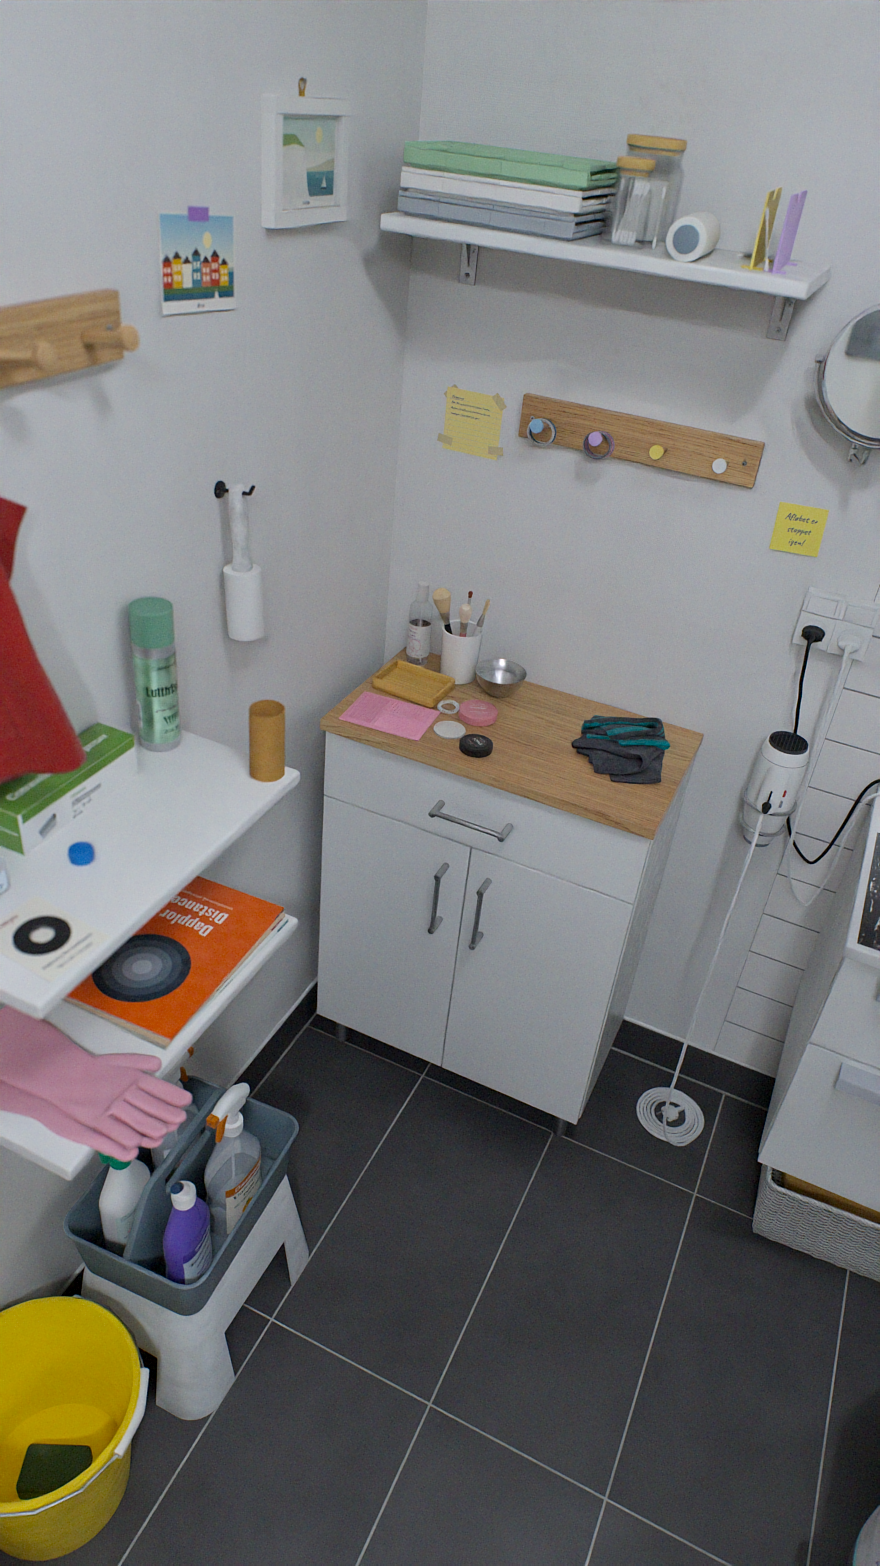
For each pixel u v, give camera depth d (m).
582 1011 1.896
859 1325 1.875
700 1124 2.204
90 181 1.038
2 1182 1.444
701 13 1.372
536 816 1.721
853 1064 1.532
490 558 1.896
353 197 1.480
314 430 1.581
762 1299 1.899
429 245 1.667
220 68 1.156
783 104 1.383
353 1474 1.601
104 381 1.142
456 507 1.874
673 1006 2.238
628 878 1.703
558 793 1.679
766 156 1.419
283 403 1.481
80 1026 1.308
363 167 1.480
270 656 1.675
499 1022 2.003
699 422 1.626
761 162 1.425
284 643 1.704
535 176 1.368
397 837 1.877
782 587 1.698
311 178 1.357
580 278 1.596
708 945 2.118
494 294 1.662
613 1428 1.691
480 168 1.389
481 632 1.909
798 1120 1.631
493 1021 2.009
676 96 1.429
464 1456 1.636
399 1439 1.648
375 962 2.070
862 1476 1.666
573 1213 2.008
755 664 1.782
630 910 1.734
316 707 1.890
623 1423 1.699
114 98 1.033
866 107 1.348
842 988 1.475
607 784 1.714
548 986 1.901
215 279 1.254
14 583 1.113
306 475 1.601
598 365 1.648
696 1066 2.284
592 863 1.720
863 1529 1.379
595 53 1.444
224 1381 1.665
